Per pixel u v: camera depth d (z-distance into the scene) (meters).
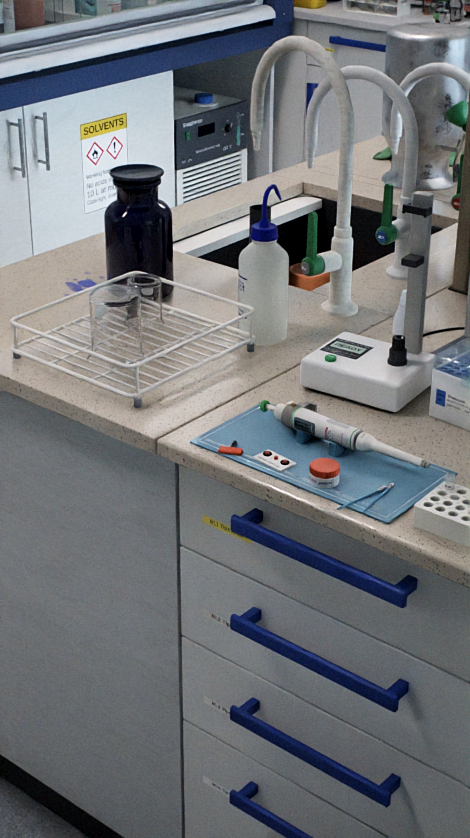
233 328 1.899
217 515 1.672
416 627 1.511
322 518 1.491
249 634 1.651
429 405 1.724
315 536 1.567
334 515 1.478
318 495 1.511
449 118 2.396
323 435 1.601
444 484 1.483
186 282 2.120
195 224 2.401
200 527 1.702
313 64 4.441
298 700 1.697
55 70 3.667
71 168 3.867
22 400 1.861
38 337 1.870
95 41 3.734
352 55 4.325
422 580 1.479
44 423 1.846
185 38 4.089
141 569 1.819
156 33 3.888
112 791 2.080
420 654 1.523
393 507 1.484
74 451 1.823
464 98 2.519
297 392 1.757
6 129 3.628
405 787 1.622
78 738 2.090
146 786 2.009
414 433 1.652
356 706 1.628
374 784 1.604
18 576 2.035
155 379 1.791
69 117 3.798
